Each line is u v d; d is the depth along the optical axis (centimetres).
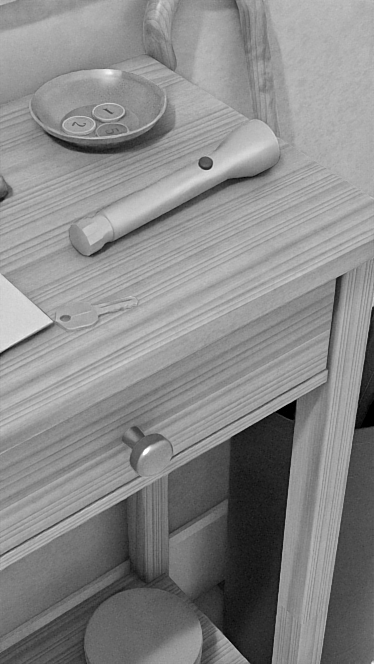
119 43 93.4
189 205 76.1
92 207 75.9
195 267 71.0
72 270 70.7
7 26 85.6
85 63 92.2
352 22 110.4
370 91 118.1
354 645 133.6
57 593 131.8
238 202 76.3
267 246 72.6
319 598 102.2
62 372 63.7
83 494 71.3
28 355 64.8
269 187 77.7
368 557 122.2
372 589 127.5
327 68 111.7
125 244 72.8
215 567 149.0
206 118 84.6
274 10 102.7
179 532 140.8
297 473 92.1
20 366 64.1
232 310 68.1
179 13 95.7
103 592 130.4
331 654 132.8
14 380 63.2
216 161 75.6
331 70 112.3
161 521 125.9
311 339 78.4
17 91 89.5
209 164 74.9
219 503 144.3
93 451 69.5
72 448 68.0
